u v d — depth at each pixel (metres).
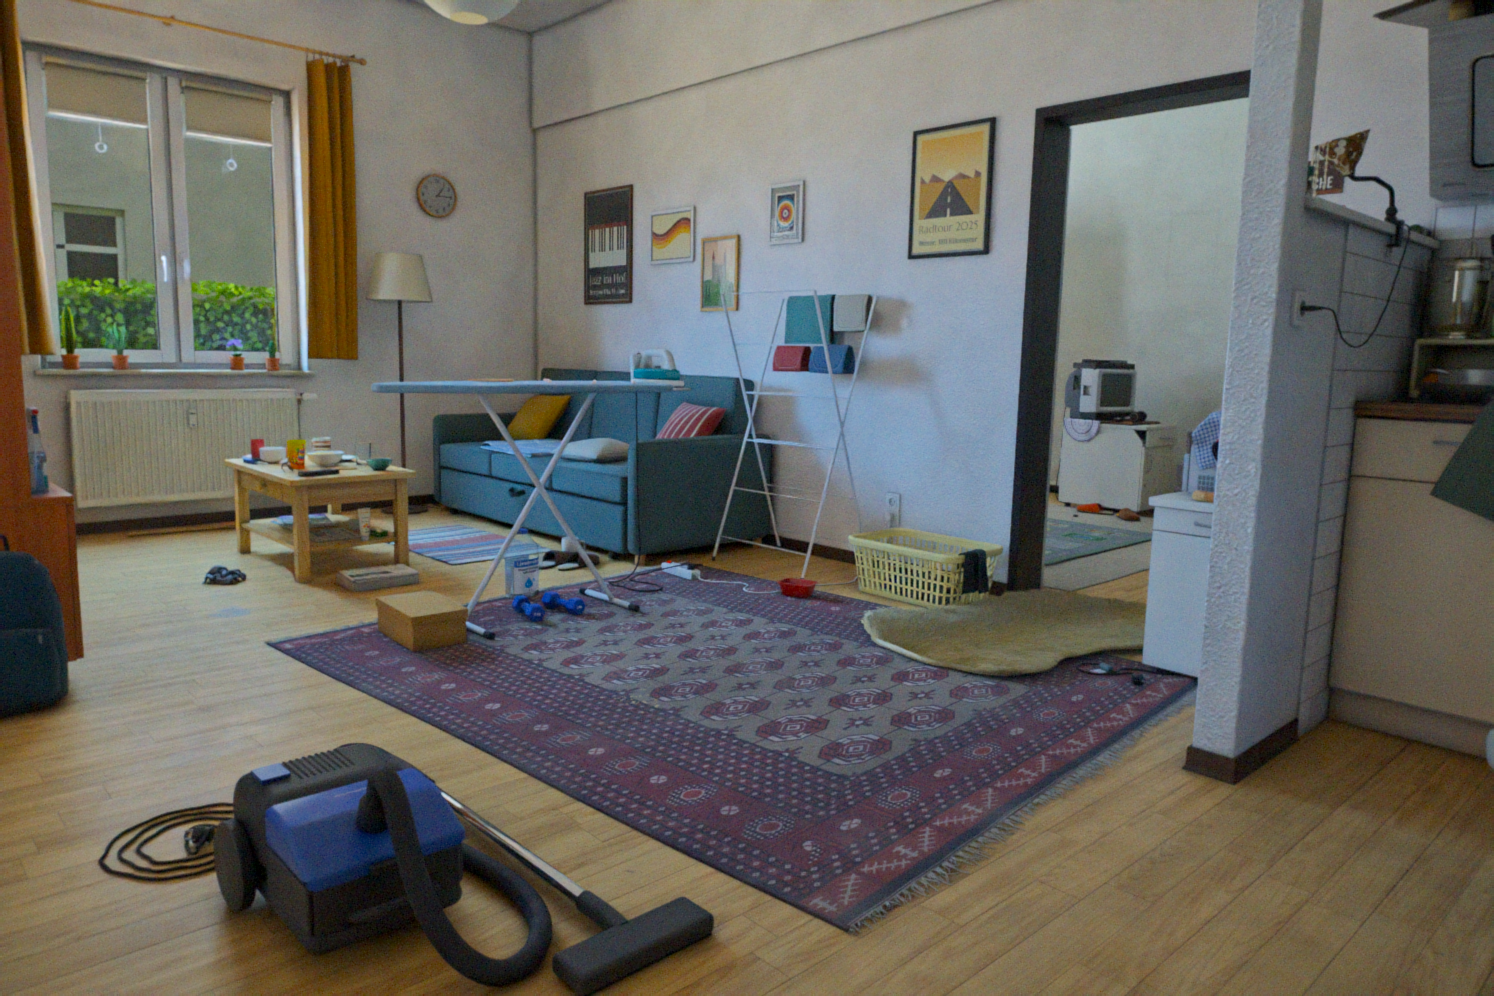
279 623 3.625
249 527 4.709
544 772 2.386
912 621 3.703
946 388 4.434
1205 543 3.119
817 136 4.875
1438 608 2.631
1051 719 2.818
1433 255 3.068
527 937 1.724
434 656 3.263
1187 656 3.188
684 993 1.583
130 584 4.153
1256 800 2.334
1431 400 2.645
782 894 1.870
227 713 2.733
